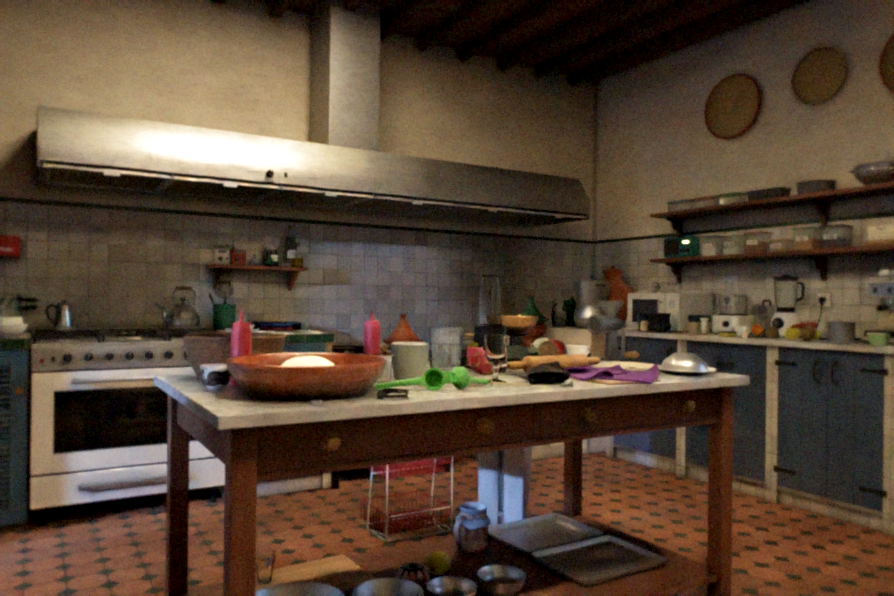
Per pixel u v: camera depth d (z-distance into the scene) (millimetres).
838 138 4085
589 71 5466
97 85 3878
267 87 4382
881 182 3712
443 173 4359
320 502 3687
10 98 3663
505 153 5359
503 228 5353
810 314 4217
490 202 4484
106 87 3902
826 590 2626
